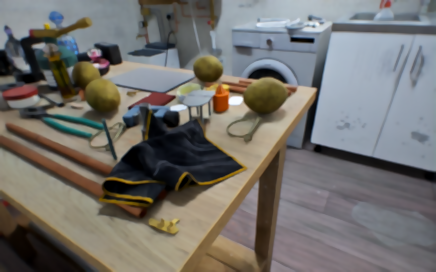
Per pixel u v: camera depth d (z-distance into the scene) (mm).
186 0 2015
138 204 296
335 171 1697
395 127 1494
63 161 406
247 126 484
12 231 1115
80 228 289
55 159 412
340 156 1841
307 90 635
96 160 382
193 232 278
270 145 424
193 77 744
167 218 297
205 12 2415
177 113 486
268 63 1676
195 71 695
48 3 2124
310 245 1224
